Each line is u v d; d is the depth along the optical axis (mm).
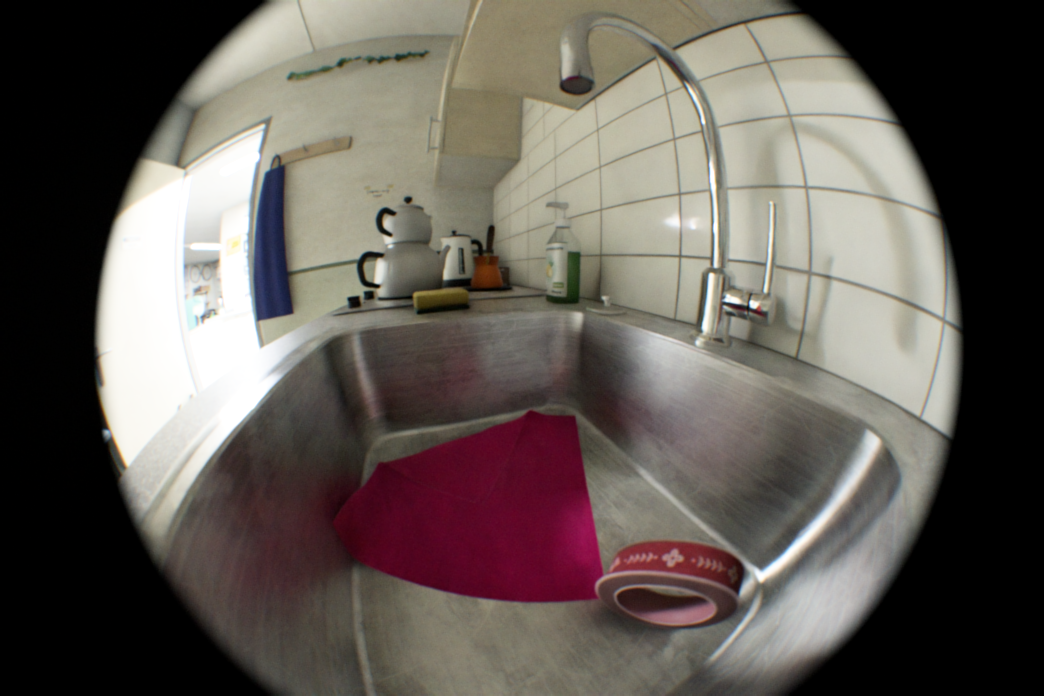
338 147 732
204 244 1864
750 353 197
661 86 229
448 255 956
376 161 863
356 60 519
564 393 438
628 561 109
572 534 200
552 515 224
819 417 96
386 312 432
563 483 272
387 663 57
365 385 312
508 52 235
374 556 154
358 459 259
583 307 435
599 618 115
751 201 193
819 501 76
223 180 882
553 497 249
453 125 643
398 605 114
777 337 200
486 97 637
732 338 246
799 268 159
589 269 542
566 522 215
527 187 773
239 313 1785
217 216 1429
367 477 255
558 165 576
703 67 145
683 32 110
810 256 141
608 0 90
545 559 175
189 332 583
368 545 163
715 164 172
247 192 1485
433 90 813
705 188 249
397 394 341
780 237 172
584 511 228
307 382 181
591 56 235
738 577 67
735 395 174
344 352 282
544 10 129
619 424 325
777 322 198
